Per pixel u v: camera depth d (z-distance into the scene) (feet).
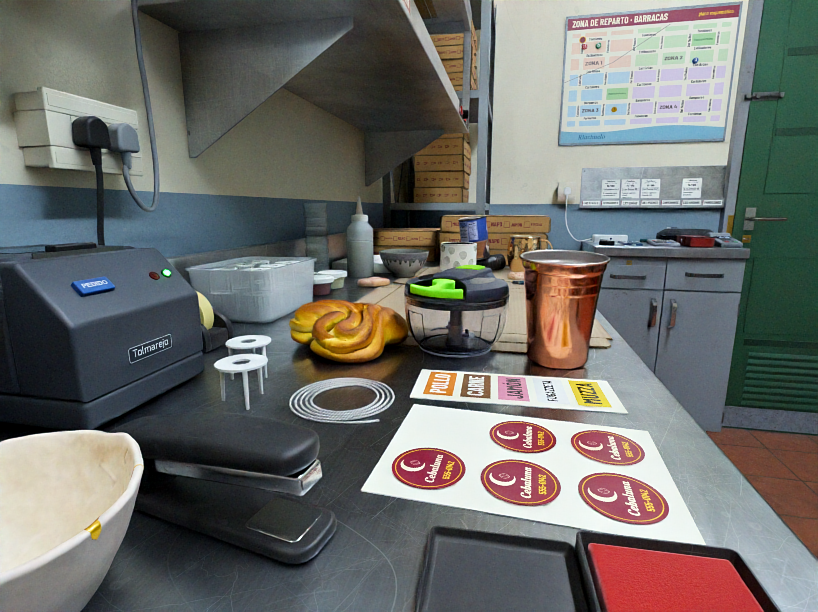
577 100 6.941
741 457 6.464
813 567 0.717
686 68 6.557
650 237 7.110
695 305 6.126
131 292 1.271
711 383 6.273
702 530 0.800
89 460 0.766
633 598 0.607
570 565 0.705
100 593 0.670
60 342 1.071
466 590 0.663
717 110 6.574
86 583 0.569
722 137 6.625
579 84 6.893
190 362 1.465
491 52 6.992
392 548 0.759
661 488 0.916
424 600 0.643
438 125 5.024
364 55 2.744
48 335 1.075
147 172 2.234
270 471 0.707
